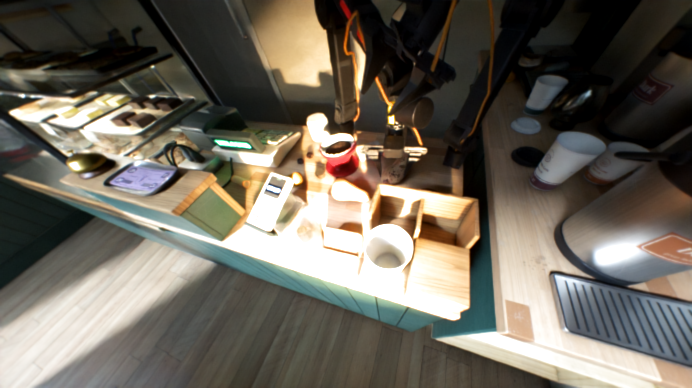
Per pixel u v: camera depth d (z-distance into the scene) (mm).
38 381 1164
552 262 417
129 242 1731
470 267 655
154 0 1616
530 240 450
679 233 267
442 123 1639
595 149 443
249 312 1279
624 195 316
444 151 666
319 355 1104
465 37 1179
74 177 519
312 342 1145
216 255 940
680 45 445
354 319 1194
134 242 1725
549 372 886
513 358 927
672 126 525
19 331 1354
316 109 1907
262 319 1246
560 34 1056
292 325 1208
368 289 423
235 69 1898
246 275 1435
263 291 1352
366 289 425
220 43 1737
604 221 341
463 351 1051
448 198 393
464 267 352
